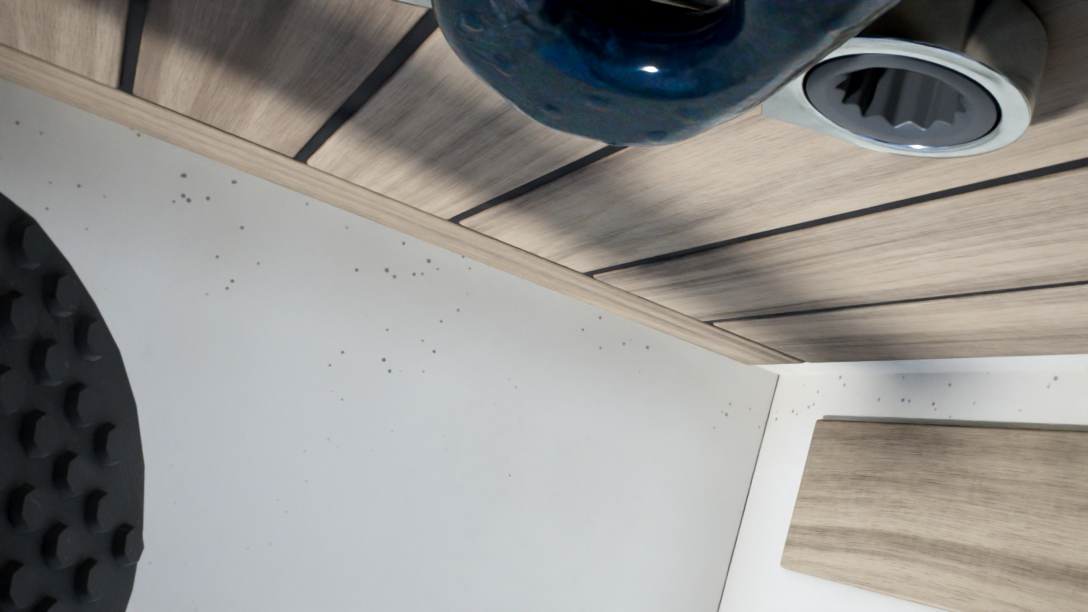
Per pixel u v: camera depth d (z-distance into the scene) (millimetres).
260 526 386
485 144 266
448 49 214
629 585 453
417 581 412
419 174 308
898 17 141
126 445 75
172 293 372
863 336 353
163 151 371
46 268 67
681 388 465
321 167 330
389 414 407
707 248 306
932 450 383
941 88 165
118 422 75
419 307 412
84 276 360
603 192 278
